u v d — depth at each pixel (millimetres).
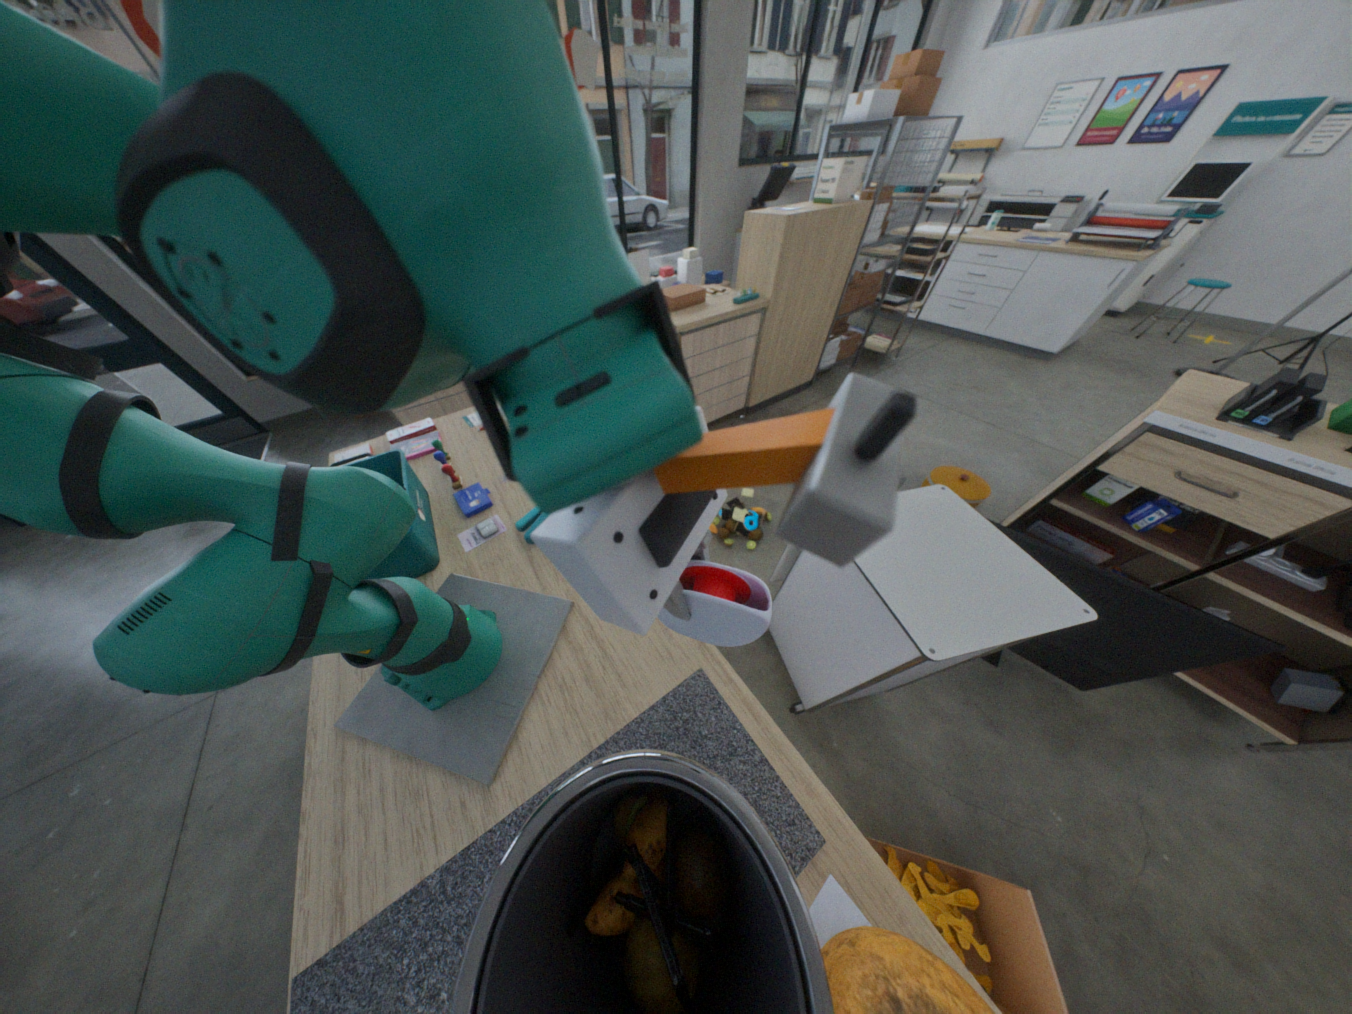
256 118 78
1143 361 3133
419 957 367
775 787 450
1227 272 3420
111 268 2106
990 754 1194
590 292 108
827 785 1162
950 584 722
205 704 1454
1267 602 995
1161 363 3091
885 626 743
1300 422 887
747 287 2207
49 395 223
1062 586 706
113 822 1191
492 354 116
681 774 240
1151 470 1070
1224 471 957
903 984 258
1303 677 1081
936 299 3678
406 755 499
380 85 75
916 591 715
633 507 164
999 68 3992
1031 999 770
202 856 1118
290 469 306
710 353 2132
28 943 1000
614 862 379
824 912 375
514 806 453
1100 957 885
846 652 912
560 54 91
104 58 141
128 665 225
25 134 134
